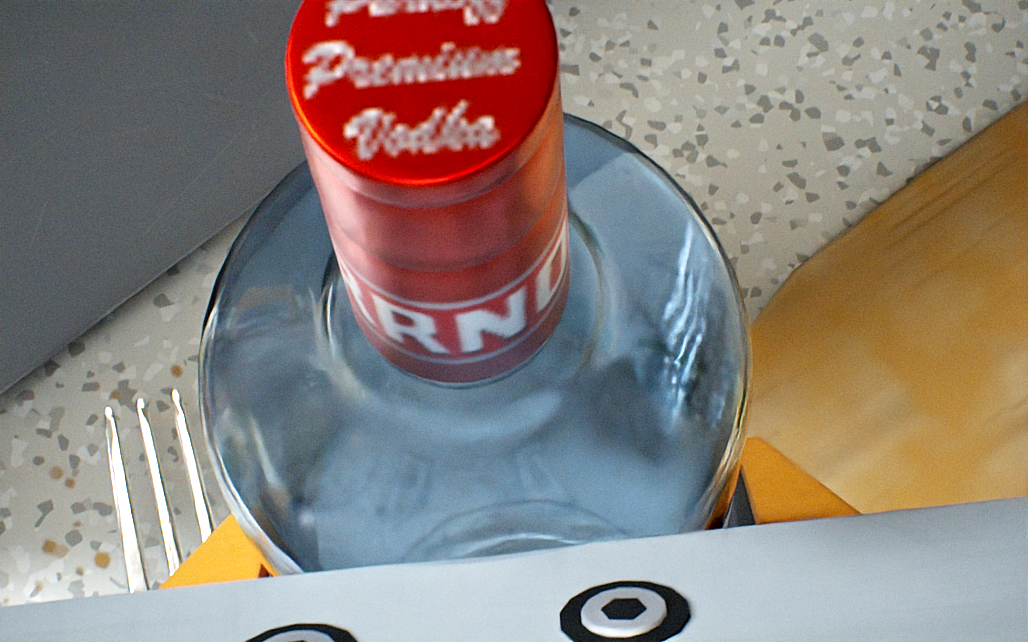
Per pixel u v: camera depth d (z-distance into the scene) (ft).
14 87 1.028
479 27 0.379
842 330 1.224
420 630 0.459
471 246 0.396
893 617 0.445
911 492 1.175
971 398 1.203
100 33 1.048
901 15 1.401
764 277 1.302
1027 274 1.243
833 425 1.195
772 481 0.637
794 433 1.192
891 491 1.175
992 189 1.272
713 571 0.469
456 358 0.447
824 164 1.343
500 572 0.478
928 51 1.386
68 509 1.225
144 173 1.150
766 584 0.462
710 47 1.388
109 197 1.141
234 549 0.631
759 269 1.305
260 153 1.218
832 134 1.354
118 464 1.151
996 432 1.193
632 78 1.375
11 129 1.047
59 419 1.253
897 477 1.179
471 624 0.459
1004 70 1.379
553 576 0.474
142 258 1.201
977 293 1.237
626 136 1.353
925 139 1.352
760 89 1.371
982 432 1.193
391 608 0.469
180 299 1.293
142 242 1.191
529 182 0.389
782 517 0.611
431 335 0.435
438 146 0.372
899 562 0.465
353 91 0.376
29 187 1.086
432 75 0.377
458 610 0.465
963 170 1.279
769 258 1.309
